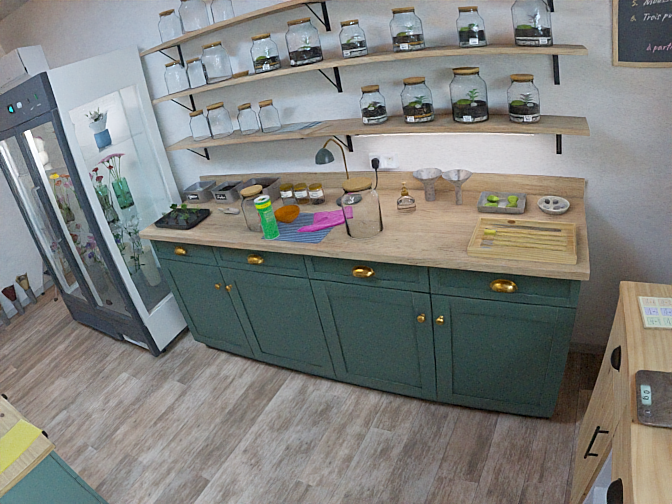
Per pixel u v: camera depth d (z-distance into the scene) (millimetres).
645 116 1358
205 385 2395
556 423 1731
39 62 2689
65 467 1069
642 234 1605
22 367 2754
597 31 1284
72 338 3033
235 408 2204
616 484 727
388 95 1829
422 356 1803
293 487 1720
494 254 1393
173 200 2665
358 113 1939
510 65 1525
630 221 1608
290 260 1849
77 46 2497
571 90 1461
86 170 2036
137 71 2239
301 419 2078
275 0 1778
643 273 1688
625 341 981
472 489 1554
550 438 1669
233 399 2267
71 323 3244
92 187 2088
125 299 2376
